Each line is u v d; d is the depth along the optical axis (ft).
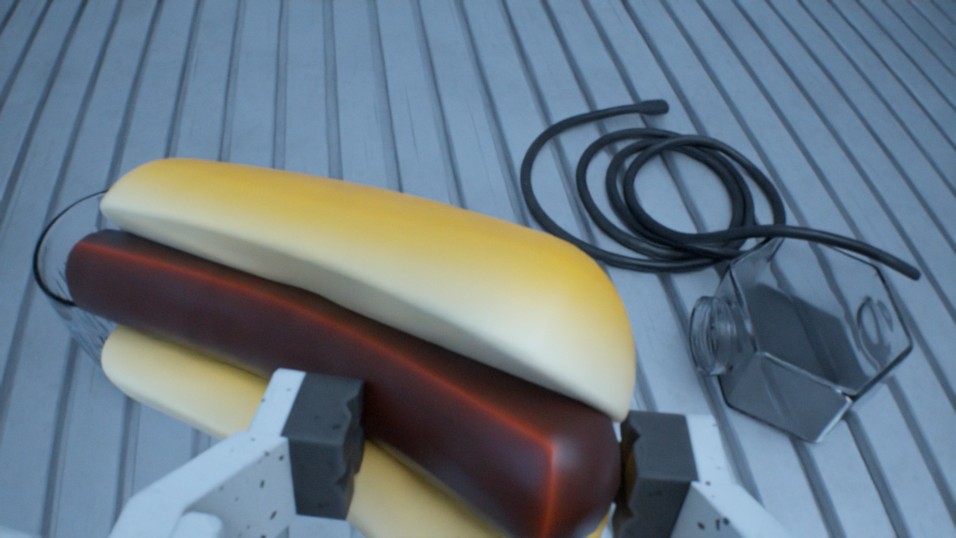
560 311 0.315
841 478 1.263
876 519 1.210
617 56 2.106
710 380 1.408
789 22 2.309
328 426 0.359
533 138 1.828
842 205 1.749
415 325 0.368
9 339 1.374
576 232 1.628
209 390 0.511
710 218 1.678
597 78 2.011
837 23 2.332
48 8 2.246
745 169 1.778
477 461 0.328
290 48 2.045
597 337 0.321
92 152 1.737
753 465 1.279
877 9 2.435
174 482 0.314
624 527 0.365
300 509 0.378
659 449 0.361
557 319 0.313
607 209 1.679
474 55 2.122
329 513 0.378
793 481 1.259
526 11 2.225
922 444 1.330
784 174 1.795
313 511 0.378
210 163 0.525
